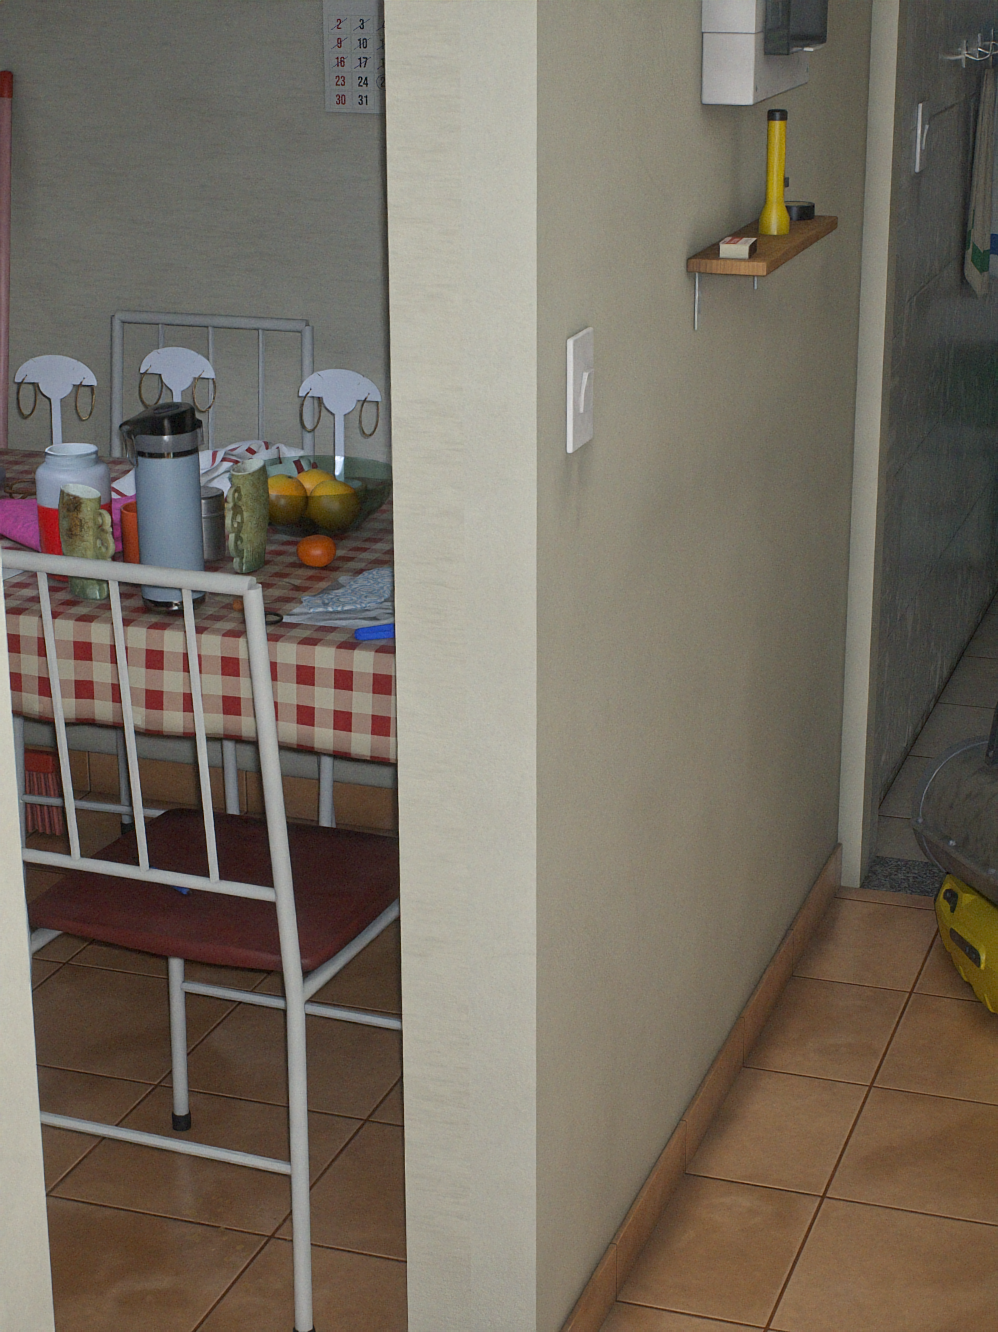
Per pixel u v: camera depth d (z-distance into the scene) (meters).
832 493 3.833
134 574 2.657
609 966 2.850
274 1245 3.122
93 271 4.317
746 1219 3.177
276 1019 3.726
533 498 2.416
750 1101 3.477
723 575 3.195
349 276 4.163
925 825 3.875
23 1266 1.566
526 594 2.449
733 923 3.461
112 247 4.291
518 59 2.290
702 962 3.301
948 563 5.077
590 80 2.447
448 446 2.429
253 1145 3.363
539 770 2.514
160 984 3.843
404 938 2.613
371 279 4.152
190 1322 2.959
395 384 2.428
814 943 3.978
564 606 2.540
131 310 4.141
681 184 2.810
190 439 3.026
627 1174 3.027
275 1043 3.651
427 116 2.336
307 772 4.477
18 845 1.507
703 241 2.929
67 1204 3.218
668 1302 2.996
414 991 2.629
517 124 2.309
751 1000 3.605
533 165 2.316
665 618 2.935
